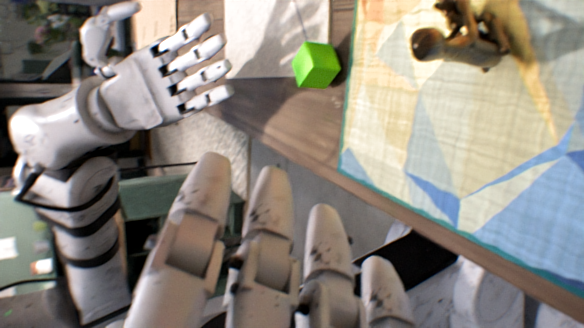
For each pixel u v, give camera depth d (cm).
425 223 23.4
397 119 24.6
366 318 9.3
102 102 39.2
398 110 24.5
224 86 32.7
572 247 16.2
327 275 9.8
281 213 10.4
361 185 28.5
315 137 33.4
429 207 22.9
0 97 555.9
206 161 10.6
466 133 20.3
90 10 310.8
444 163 21.7
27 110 39.3
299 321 9.4
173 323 6.7
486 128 19.3
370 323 10.1
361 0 26.7
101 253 54.4
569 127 16.0
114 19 32.9
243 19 43.9
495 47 16.3
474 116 19.8
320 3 30.6
